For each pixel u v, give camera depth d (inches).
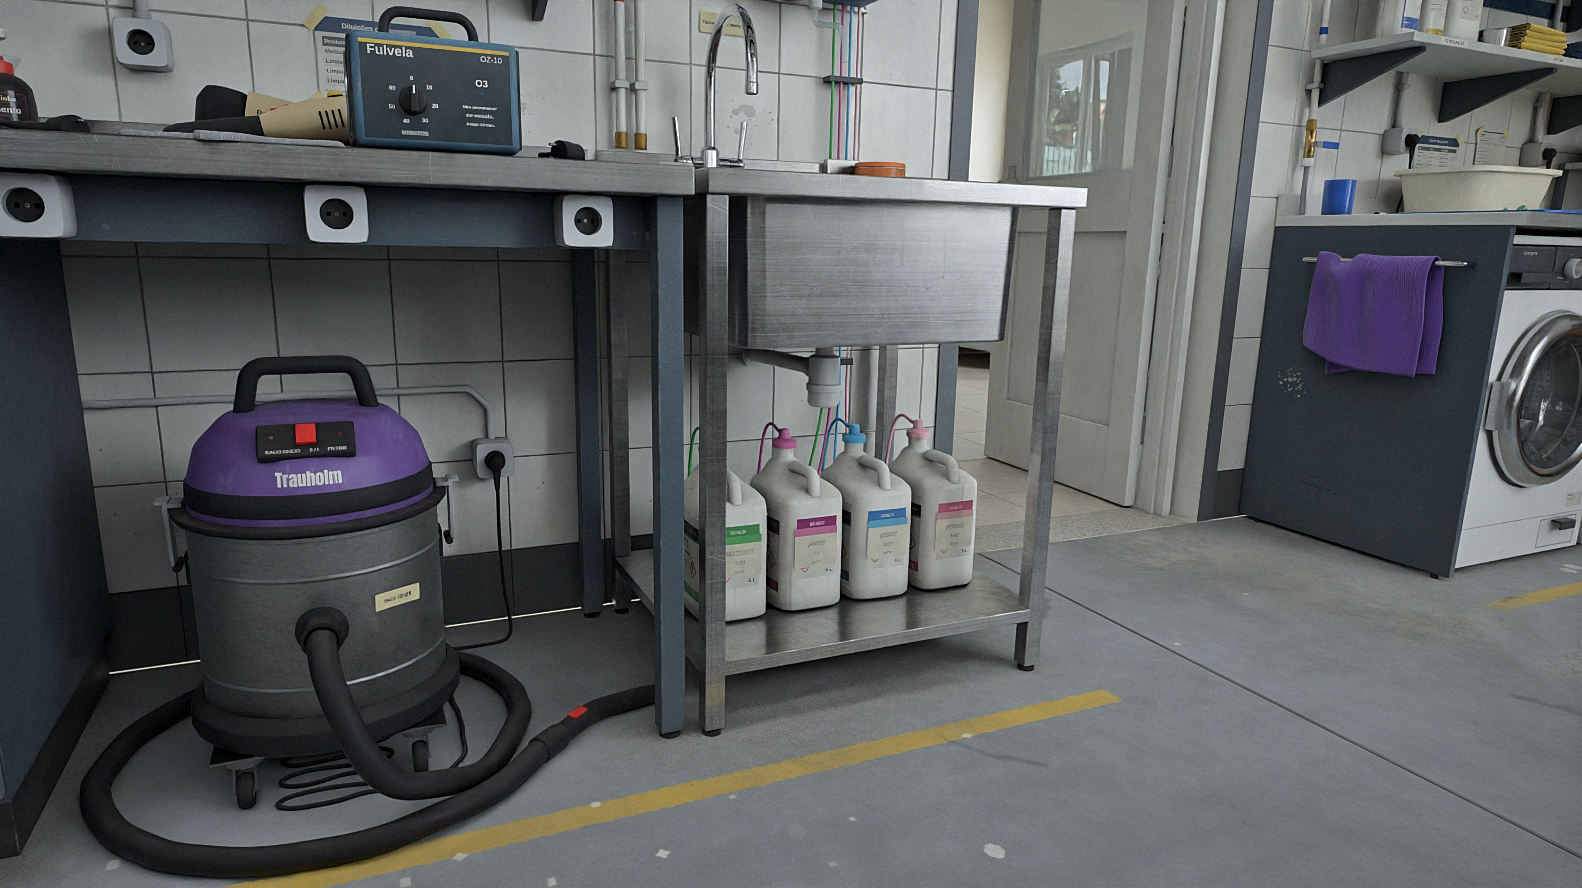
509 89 50.74
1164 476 113.99
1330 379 103.44
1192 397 112.28
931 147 88.07
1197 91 105.51
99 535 65.87
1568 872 49.99
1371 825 53.73
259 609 50.95
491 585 79.24
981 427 168.76
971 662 73.63
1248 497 114.08
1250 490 113.75
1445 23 98.92
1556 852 51.65
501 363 75.93
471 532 77.66
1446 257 91.68
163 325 65.93
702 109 78.49
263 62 65.25
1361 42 97.70
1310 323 102.80
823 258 59.94
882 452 89.26
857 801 54.99
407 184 48.09
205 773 56.41
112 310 64.54
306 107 55.82
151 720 59.81
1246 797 56.23
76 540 60.52
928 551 73.37
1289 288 107.15
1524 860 50.91
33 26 59.83
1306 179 106.95
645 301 79.78
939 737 62.32
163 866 47.00
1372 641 79.24
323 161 45.28
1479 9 99.21
